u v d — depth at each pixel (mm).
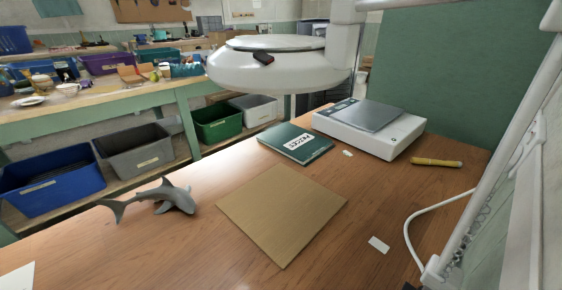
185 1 3456
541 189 224
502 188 365
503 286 181
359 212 451
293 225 420
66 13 2555
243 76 233
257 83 231
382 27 768
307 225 420
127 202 453
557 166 221
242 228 415
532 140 313
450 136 748
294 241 391
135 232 415
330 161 604
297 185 517
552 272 145
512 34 560
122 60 1693
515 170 326
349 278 340
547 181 225
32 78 1286
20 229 1253
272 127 753
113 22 2977
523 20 539
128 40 3161
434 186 515
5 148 2348
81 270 354
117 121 2948
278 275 345
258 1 4354
